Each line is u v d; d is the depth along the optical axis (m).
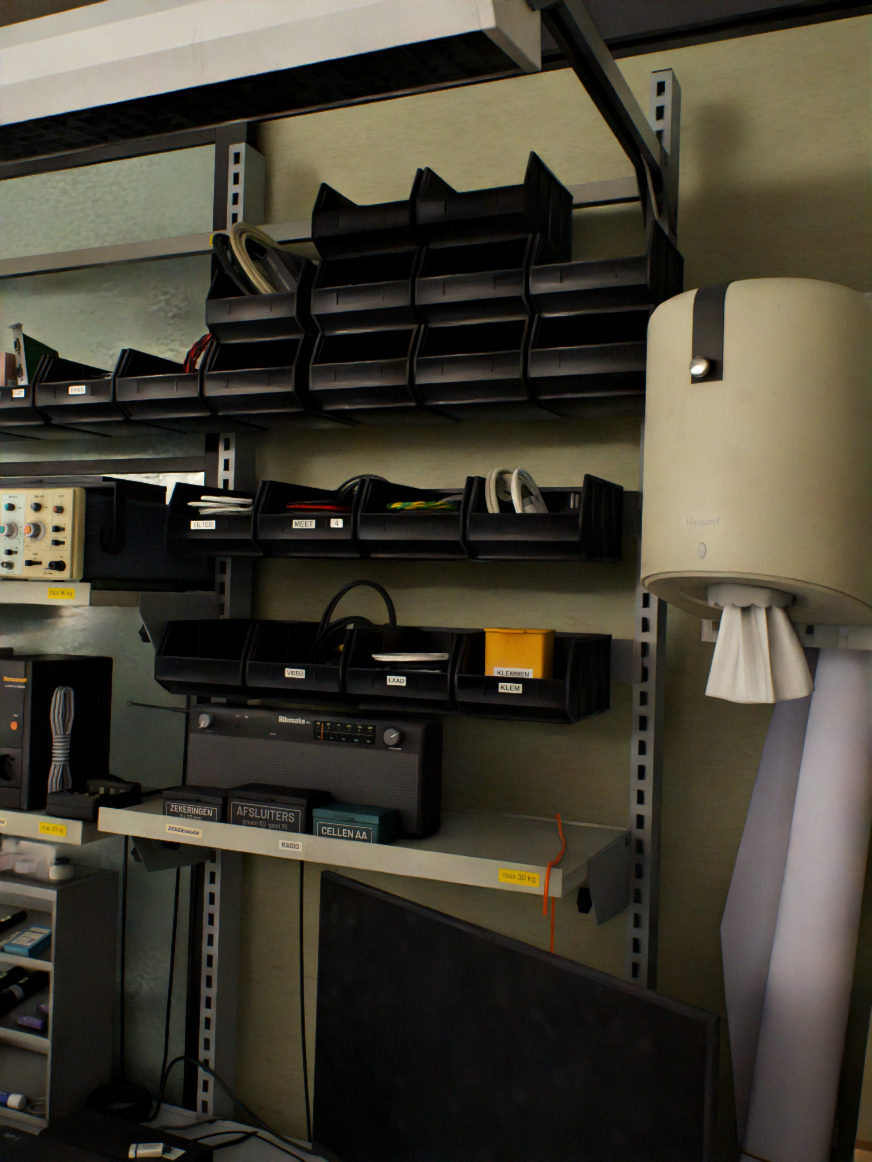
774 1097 1.233
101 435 1.795
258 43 0.919
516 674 1.369
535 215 1.362
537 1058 1.109
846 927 1.275
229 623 1.698
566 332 1.419
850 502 1.082
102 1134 1.595
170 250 1.802
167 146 1.893
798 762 1.415
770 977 1.296
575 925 1.611
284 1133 1.803
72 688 1.637
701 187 1.564
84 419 1.642
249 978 1.839
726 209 1.549
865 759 1.325
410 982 1.269
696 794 1.544
